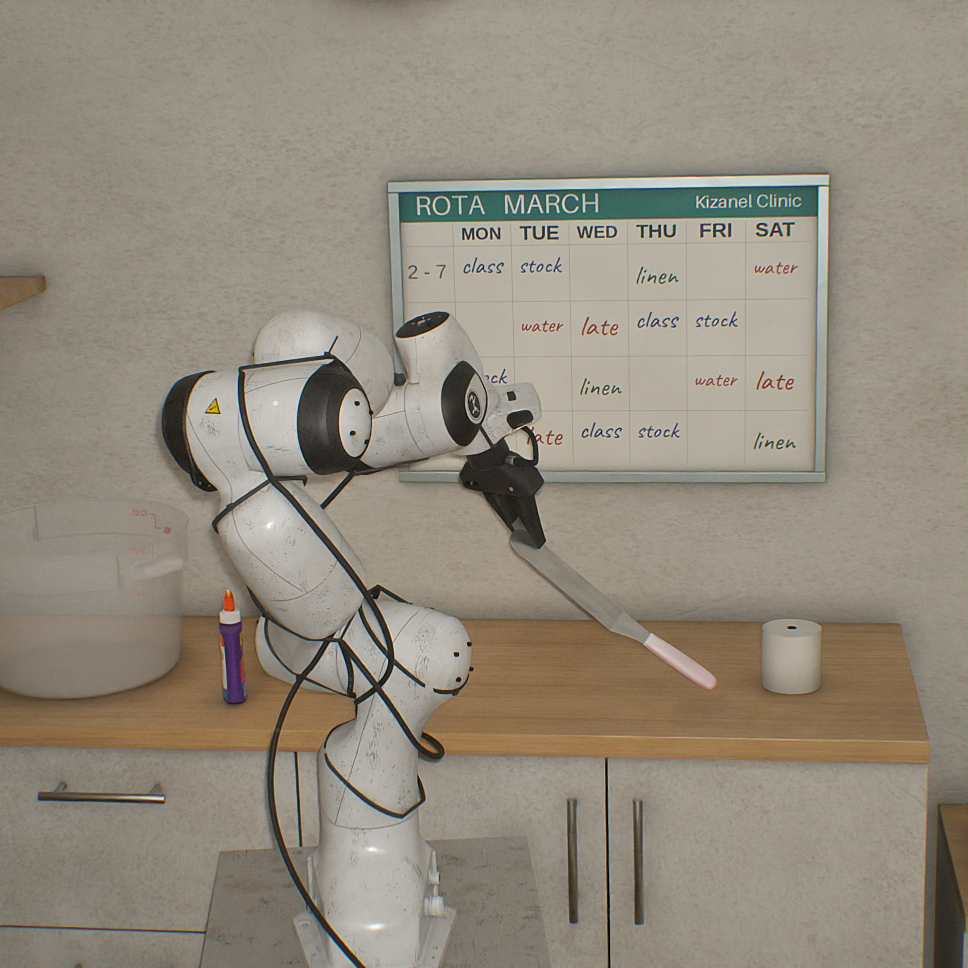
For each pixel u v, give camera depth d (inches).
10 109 113.55
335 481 116.58
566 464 114.29
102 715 102.97
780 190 109.05
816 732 97.76
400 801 86.97
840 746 96.80
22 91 113.21
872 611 114.51
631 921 100.92
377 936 84.74
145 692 106.19
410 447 92.19
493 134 110.54
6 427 118.27
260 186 112.86
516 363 113.21
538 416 96.30
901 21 106.42
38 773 102.99
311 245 113.33
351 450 77.02
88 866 103.95
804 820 98.46
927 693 115.30
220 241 113.92
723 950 100.69
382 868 86.34
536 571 116.41
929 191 108.39
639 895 98.65
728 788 98.54
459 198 111.32
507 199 111.00
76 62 112.42
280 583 78.94
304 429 76.09
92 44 112.06
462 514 116.12
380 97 110.80
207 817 102.42
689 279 110.84
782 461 112.70
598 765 99.08
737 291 110.68
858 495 112.96
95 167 113.76
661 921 100.72
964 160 107.77
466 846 97.76
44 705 104.68
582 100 109.49
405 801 87.22
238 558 78.37
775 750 97.25
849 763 97.45
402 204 111.80
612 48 108.61
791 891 99.46
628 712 101.19
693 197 109.72
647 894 100.45
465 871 95.01
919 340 110.42
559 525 115.56
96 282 115.42
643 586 115.83
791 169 109.01
